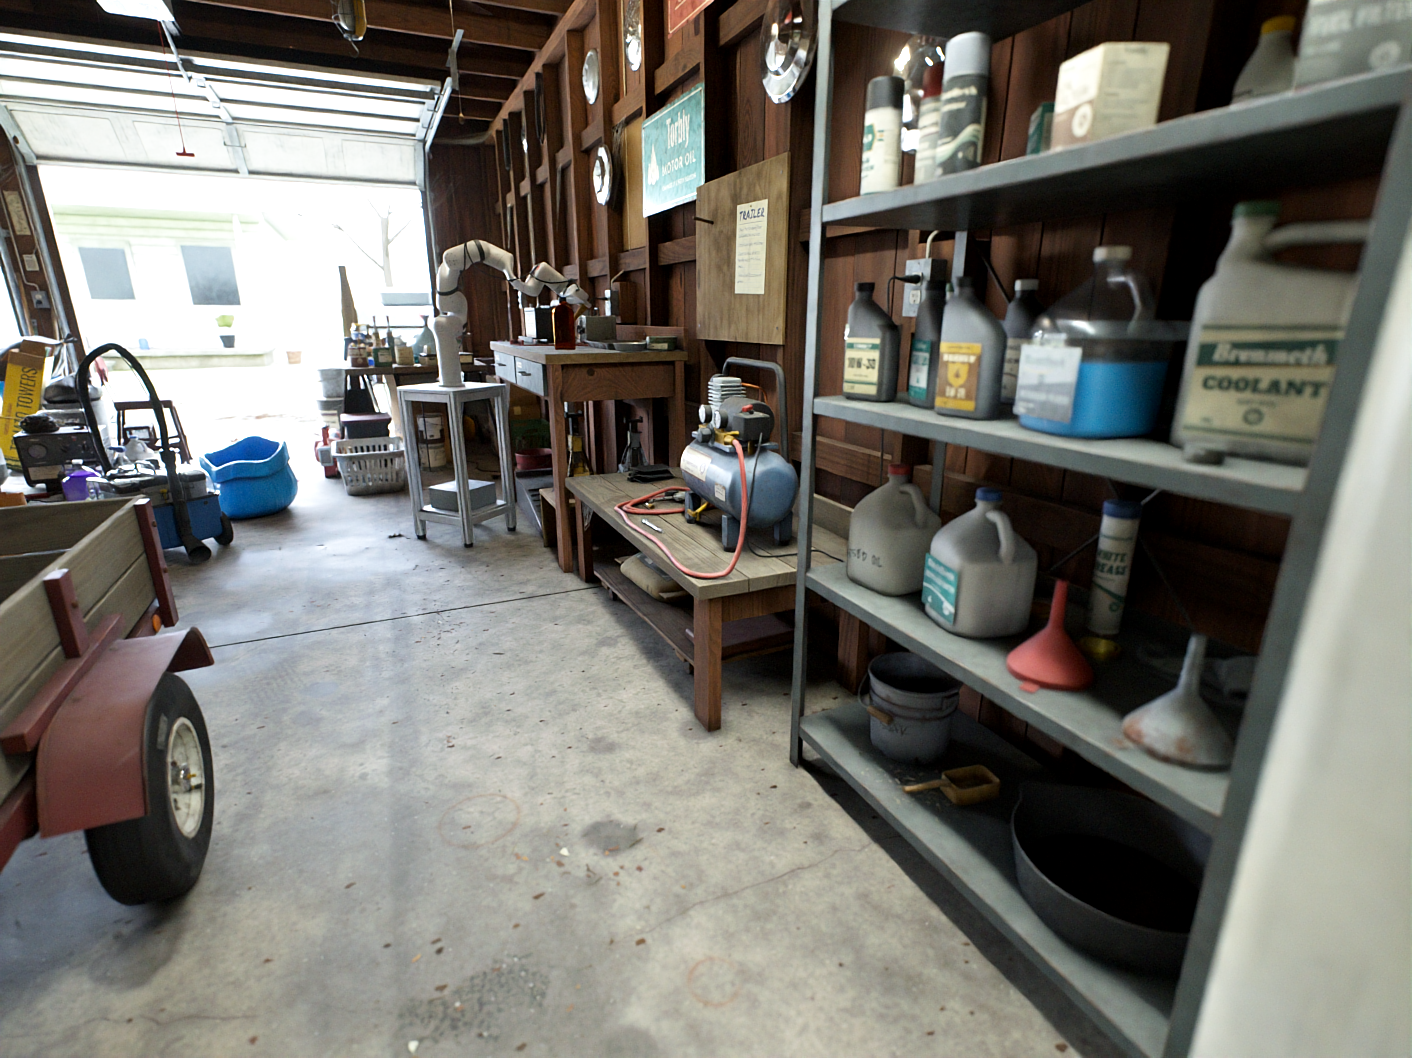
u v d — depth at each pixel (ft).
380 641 7.911
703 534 6.997
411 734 6.161
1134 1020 3.253
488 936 4.167
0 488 14.693
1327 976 1.481
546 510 10.902
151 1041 3.599
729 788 5.440
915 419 3.924
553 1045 3.551
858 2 4.045
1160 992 3.386
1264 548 3.900
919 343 4.298
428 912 4.337
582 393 9.463
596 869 4.658
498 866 4.689
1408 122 1.987
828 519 7.051
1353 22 2.217
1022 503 5.138
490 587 9.451
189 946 4.127
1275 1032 1.594
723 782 5.509
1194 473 2.613
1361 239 2.519
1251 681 3.339
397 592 9.298
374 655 7.588
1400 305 1.286
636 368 9.668
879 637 6.644
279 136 18.921
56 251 18.621
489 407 16.512
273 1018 3.703
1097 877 4.013
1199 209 3.883
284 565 10.318
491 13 14.188
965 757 5.145
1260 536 3.910
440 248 22.401
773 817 5.127
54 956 4.078
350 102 16.762
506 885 4.534
